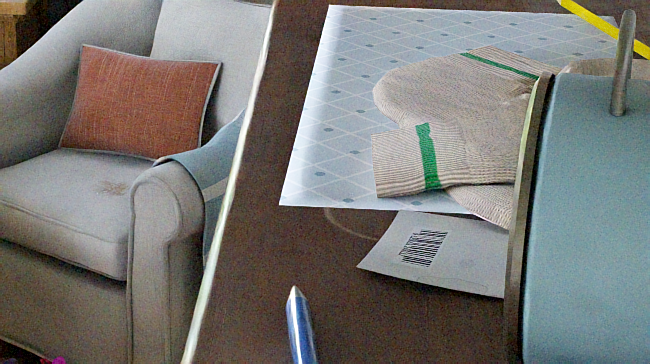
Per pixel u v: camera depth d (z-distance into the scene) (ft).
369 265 1.944
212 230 9.084
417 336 1.795
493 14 3.232
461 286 1.915
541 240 1.451
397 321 1.831
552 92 1.527
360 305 1.871
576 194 1.447
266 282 1.928
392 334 1.798
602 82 1.542
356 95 2.672
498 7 3.299
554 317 1.473
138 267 9.176
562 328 1.480
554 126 1.483
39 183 10.084
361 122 2.532
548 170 1.459
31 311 9.986
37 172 10.256
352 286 1.923
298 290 1.857
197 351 1.746
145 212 8.997
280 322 1.821
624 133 1.468
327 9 3.247
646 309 1.444
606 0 3.384
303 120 2.535
